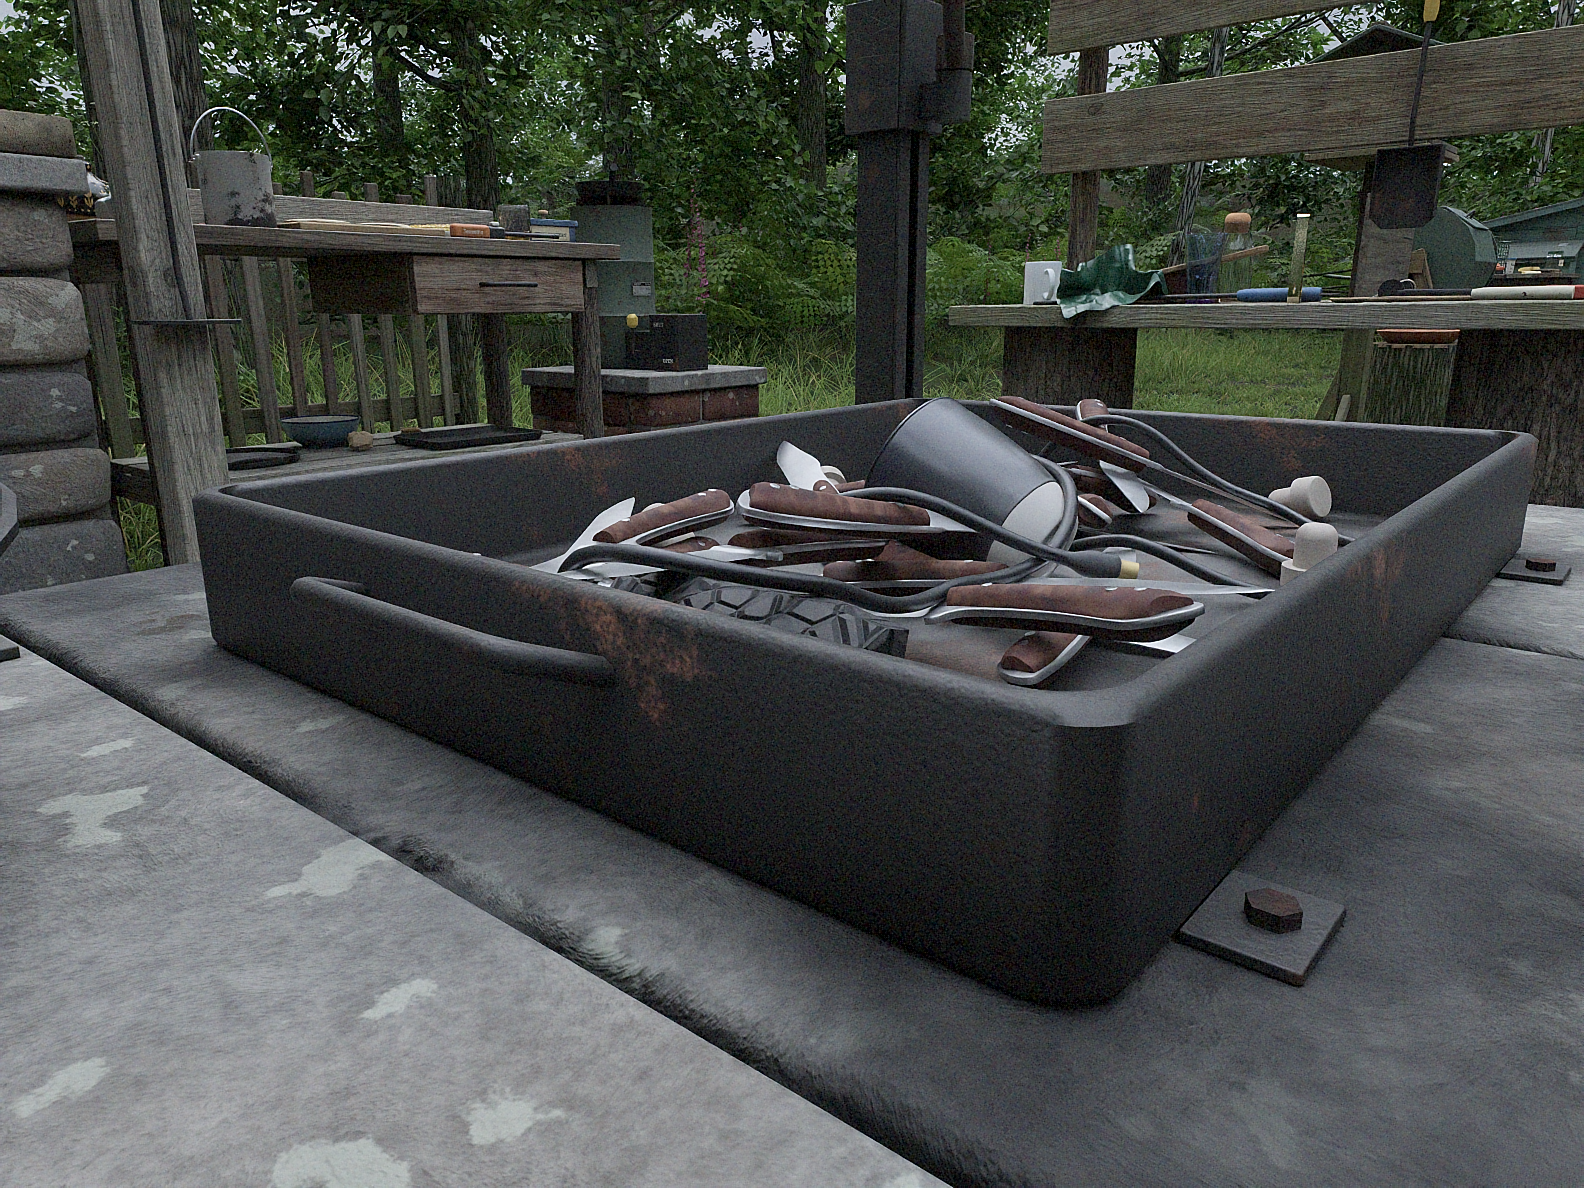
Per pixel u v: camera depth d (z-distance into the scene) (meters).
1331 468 0.752
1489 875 0.313
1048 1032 0.246
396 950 0.279
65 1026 0.252
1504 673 0.477
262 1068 0.237
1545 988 0.263
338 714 0.437
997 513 0.541
